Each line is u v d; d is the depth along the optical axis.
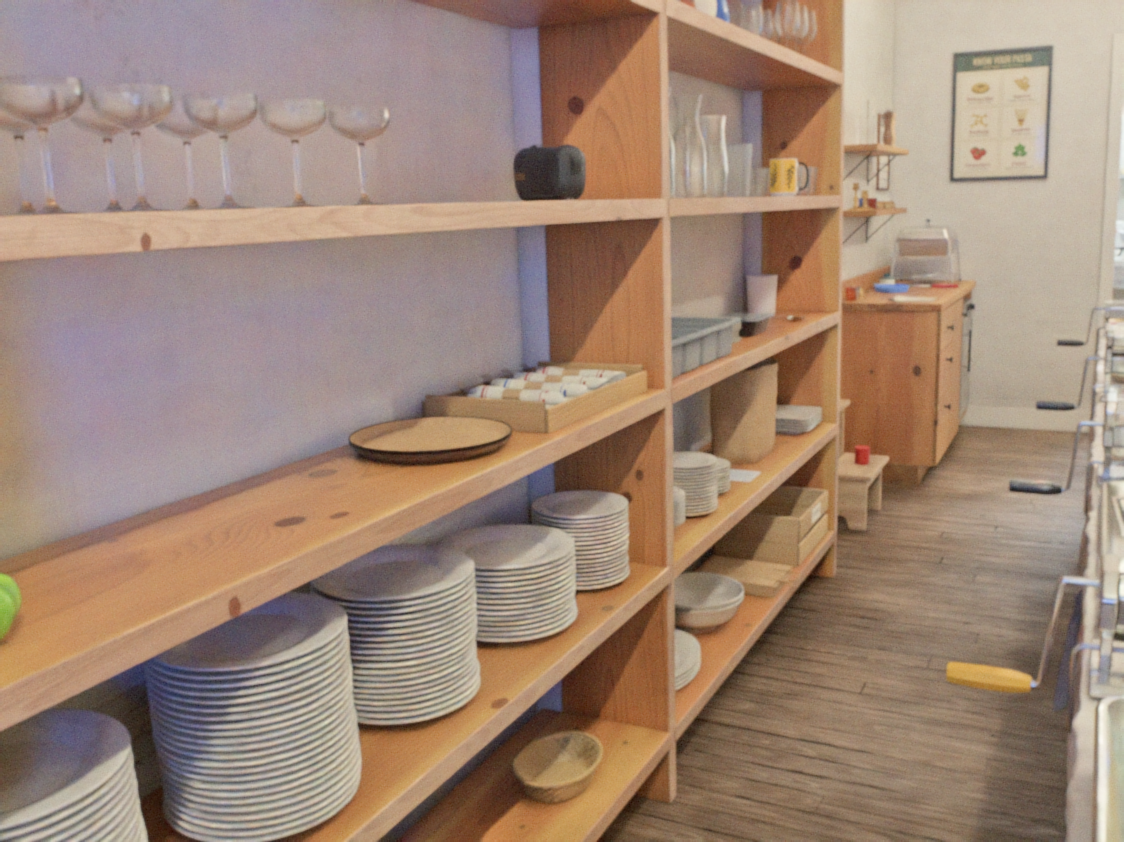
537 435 1.893
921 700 2.985
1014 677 1.124
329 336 1.849
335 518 1.415
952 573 3.982
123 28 1.420
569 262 2.364
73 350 1.385
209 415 1.608
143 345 1.488
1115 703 0.887
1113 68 5.794
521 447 1.803
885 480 5.292
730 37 2.553
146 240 1.035
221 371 1.625
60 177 1.350
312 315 1.805
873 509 4.823
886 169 6.274
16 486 1.322
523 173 2.036
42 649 1.008
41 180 1.326
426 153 2.074
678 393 2.383
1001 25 6.021
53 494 1.371
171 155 1.510
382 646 1.632
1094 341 6.119
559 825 2.120
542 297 2.415
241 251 1.646
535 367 2.296
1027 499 4.906
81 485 1.409
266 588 1.222
